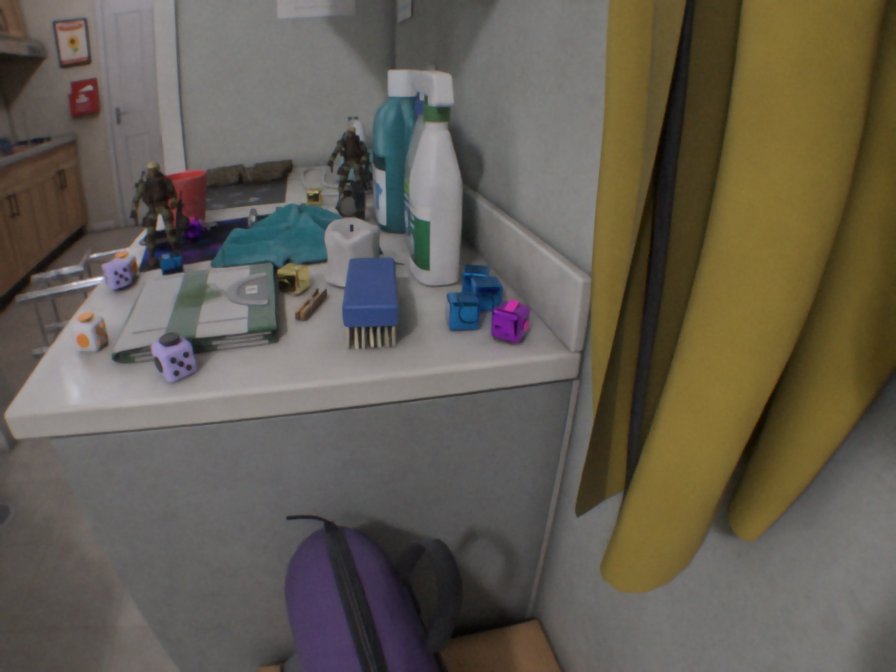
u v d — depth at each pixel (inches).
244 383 18.77
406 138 31.93
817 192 6.50
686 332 8.99
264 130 55.12
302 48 51.80
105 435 17.73
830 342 8.27
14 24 122.13
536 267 23.47
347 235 25.66
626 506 11.45
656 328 11.20
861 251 7.45
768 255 7.12
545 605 27.93
